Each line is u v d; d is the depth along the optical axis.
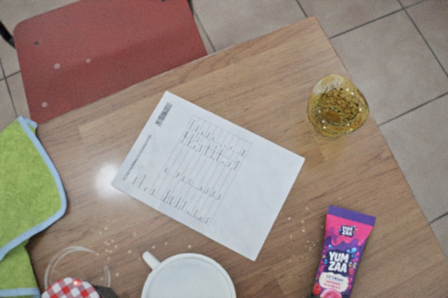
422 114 1.417
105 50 0.973
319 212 0.581
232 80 0.632
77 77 0.956
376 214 0.580
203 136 0.609
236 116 0.617
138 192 0.587
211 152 0.603
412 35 1.496
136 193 0.587
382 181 0.592
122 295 0.553
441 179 1.359
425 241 0.570
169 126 0.613
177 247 0.569
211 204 0.583
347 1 1.532
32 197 0.573
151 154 0.602
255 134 0.609
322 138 0.608
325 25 1.505
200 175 0.593
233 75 0.634
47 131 0.612
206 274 0.549
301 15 1.515
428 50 1.481
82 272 0.561
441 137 1.396
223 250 0.568
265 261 0.564
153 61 0.965
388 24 1.508
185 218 0.578
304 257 0.566
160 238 0.573
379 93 1.437
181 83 0.631
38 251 0.567
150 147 0.605
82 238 0.572
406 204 0.583
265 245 0.570
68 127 0.613
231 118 0.616
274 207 0.582
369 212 0.581
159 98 0.625
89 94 0.945
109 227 0.576
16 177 0.572
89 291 0.484
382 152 0.603
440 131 1.401
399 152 1.383
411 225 0.576
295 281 0.558
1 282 0.536
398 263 0.563
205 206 0.582
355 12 1.520
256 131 0.611
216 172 0.595
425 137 1.396
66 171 0.597
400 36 1.495
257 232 0.573
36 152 0.595
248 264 0.564
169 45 0.976
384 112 1.419
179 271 0.548
